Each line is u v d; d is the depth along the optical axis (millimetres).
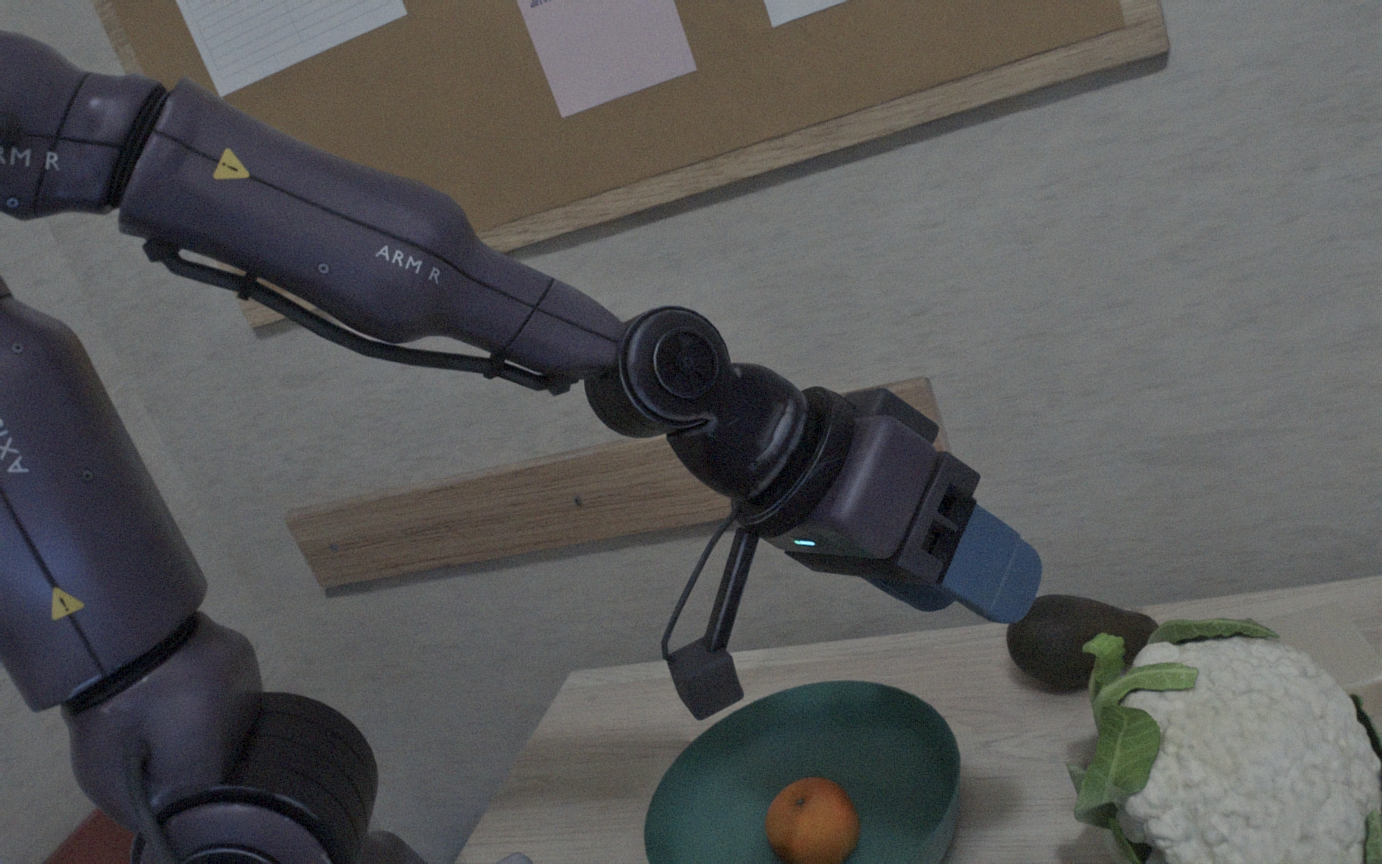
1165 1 732
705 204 890
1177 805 528
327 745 437
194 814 390
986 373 884
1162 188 785
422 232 392
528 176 908
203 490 1205
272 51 926
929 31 770
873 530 435
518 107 884
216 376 1126
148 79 365
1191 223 790
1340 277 775
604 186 893
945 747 749
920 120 799
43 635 369
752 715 839
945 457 452
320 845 402
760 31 803
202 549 1212
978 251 843
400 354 415
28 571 363
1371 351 790
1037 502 921
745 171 854
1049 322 851
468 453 1075
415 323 396
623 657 1134
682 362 425
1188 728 543
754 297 913
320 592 1222
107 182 357
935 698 866
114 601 374
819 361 922
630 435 461
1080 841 691
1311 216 763
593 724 998
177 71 962
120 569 375
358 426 1100
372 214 386
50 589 367
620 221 919
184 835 390
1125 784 535
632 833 845
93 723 385
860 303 889
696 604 1075
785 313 912
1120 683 583
